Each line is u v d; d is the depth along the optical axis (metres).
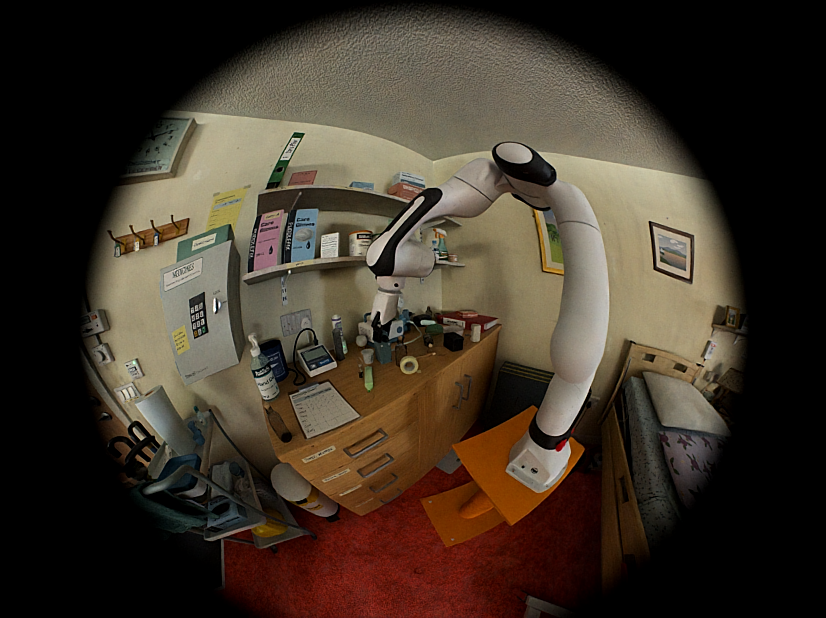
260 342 0.513
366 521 0.448
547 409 0.238
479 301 1.195
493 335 0.975
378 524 0.438
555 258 0.723
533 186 0.148
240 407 0.399
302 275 0.619
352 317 0.861
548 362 0.923
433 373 0.570
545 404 0.250
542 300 0.881
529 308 0.959
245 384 0.444
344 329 0.839
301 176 0.302
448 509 0.561
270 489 0.304
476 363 0.880
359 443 0.390
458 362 0.672
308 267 0.497
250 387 0.467
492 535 0.247
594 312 0.123
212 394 0.251
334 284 0.750
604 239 0.339
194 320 0.112
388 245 0.346
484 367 1.013
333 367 0.595
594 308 0.124
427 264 0.433
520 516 0.110
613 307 0.444
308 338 0.700
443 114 0.243
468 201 0.265
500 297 1.082
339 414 0.372
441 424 0.729
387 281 0.511
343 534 0.283
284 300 0.571
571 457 0.197
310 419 0.336
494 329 0.995
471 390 0.919
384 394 0.468
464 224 1.084
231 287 0.260
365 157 0.579
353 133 0.384
